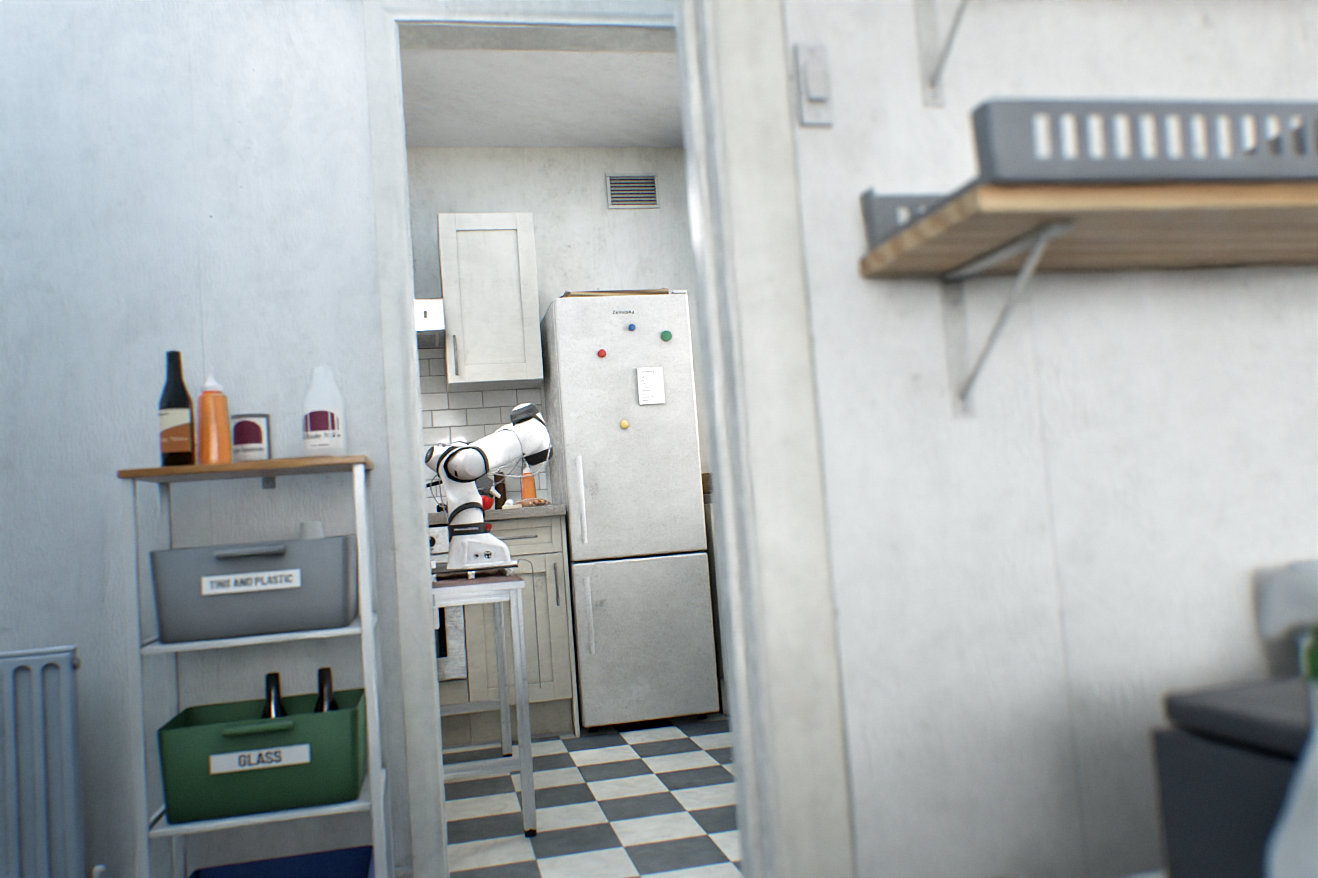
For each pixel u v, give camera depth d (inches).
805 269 41.14
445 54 149.74
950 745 41.00
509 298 174.58
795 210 40.74
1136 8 45.57
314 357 88.41
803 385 40.22
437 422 182.79
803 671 39.30
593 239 191.49
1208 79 46.05
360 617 84.39
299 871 83.54
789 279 40.46
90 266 85.32
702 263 42.30
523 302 174.70
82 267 85.19
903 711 40.70
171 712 82.29
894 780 40.40
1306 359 45.93
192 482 85.60
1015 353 42.98
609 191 192.38
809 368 40.33
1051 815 41.65
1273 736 26.28
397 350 89.24
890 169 42.47
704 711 163.62
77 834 79.70
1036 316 43.32
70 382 84.30
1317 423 45.78
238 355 87.15
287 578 76.01
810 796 38.98
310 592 76.48
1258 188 34.87
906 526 41.36
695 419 167.15
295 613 76.21
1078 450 43.22
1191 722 29.14
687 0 42.83
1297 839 21.94
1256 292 45.67
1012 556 42.21
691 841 107.54
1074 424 43.28
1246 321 45.44
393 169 90.57
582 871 101.08
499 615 151.06
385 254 89.69
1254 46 46.70
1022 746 41.63
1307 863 21.56
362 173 90.50
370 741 75.70
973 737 41.22
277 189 88.90
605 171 193.02
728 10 41.13
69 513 83.50
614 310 165.80
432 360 183.48
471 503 130.94
